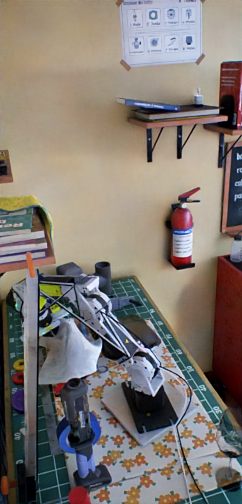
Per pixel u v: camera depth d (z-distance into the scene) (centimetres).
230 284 208.5
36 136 170.7
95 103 172.1
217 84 183.8
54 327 145.0
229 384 230.1
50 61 160.7
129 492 102.7
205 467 108.1
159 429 118.4
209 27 172.5
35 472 96.6
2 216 92.7
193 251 217.3
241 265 206.8
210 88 183.6
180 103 182.5
